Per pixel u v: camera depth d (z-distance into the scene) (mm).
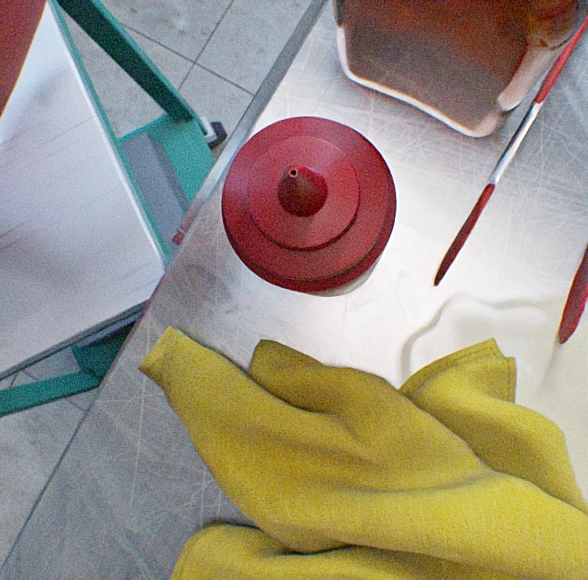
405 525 349
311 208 217
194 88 1325
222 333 404
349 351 399
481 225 395
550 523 344
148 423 406
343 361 399
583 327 389
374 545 358
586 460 388
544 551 343
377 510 353
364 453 364
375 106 400
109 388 408
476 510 347
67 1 648
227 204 234
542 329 392
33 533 410
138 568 405
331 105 402
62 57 476
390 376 397
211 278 405
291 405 372
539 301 392
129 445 407
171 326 406
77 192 473
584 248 391
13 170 476
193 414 384
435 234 397
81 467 408
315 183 206
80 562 408
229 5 1324
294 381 384
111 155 472
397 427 369
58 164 474
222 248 405
